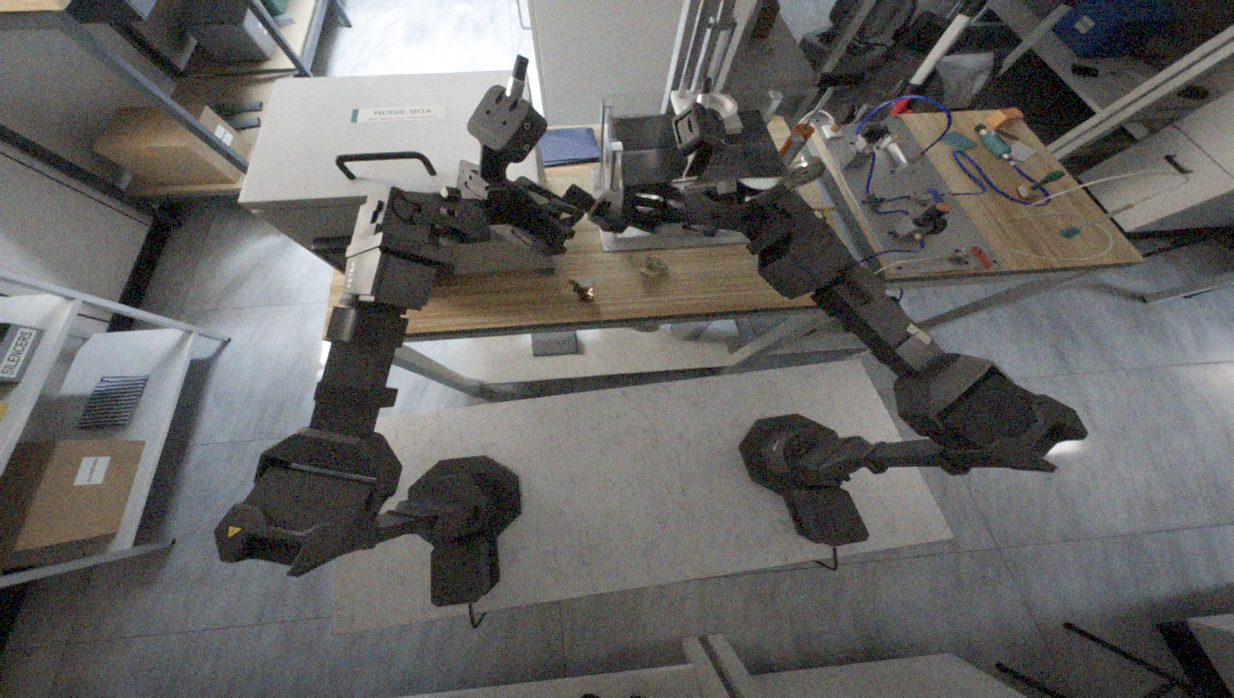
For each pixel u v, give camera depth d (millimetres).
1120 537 1227
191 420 1341
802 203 300
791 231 278
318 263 1618
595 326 730
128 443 1132
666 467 691
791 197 298
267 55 1813
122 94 1570
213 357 1439
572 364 1237
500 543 638
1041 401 301
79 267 1358
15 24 906
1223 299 1602
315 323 1502
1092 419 1384
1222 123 1371
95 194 1433
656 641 1100
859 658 1090
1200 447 1348
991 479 1295
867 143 734
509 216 343
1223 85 1703
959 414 304
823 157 812
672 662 1081
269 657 1074
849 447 538
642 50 1091
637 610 1130
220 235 1671
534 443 706
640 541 642
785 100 2093
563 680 946
